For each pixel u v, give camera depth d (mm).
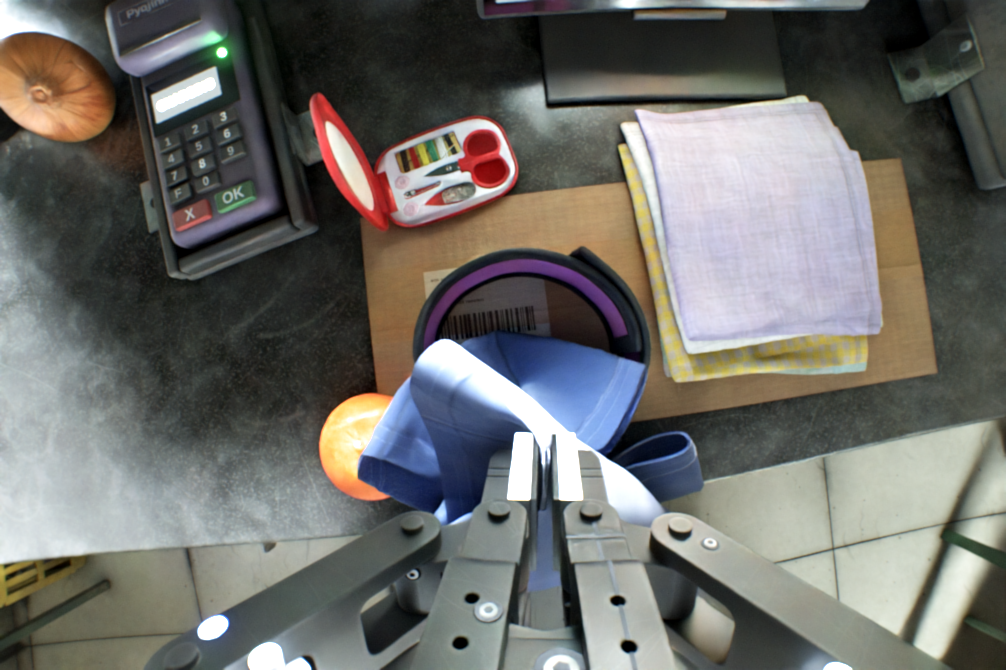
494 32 317
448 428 198
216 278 319
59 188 331
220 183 278
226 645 69
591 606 71
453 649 64
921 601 1131
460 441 208
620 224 302
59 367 324
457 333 304
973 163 285
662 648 62
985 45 262
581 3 266
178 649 66
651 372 297
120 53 263
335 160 231
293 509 309
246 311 317
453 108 316
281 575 1229
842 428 292
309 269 316
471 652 63
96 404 320
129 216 326
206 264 294
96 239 327
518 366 284
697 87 302
